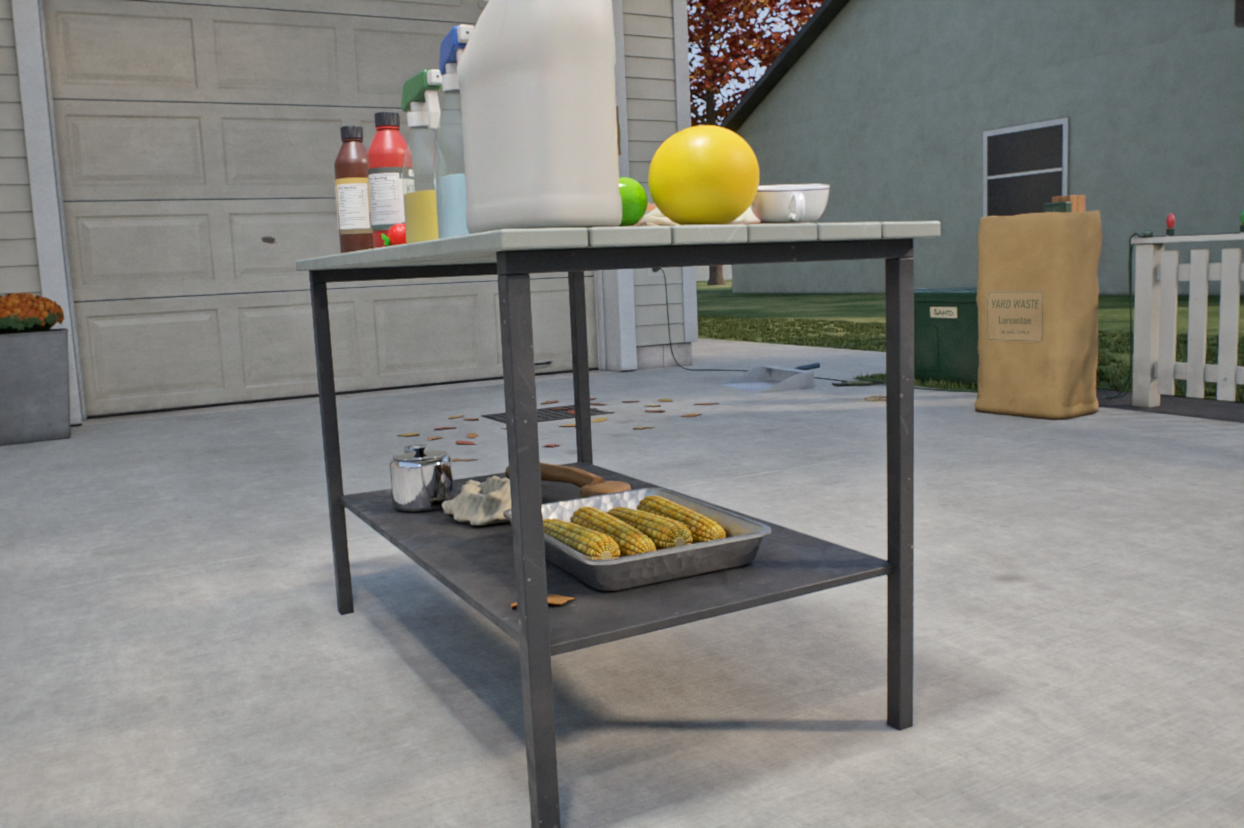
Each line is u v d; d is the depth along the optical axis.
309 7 4.924
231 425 4.230
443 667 1.506
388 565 2.057
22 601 1.905
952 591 1.746
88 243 4.570
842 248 1.113
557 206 0.933
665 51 5.640
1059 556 1.916
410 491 1.585
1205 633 1.496
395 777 1.176
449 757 1.221
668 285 5.812
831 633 1.576
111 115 4.559
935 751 1.181
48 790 1.168
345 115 5.064
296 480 2.986
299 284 5.041
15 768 1.225
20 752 1.268
